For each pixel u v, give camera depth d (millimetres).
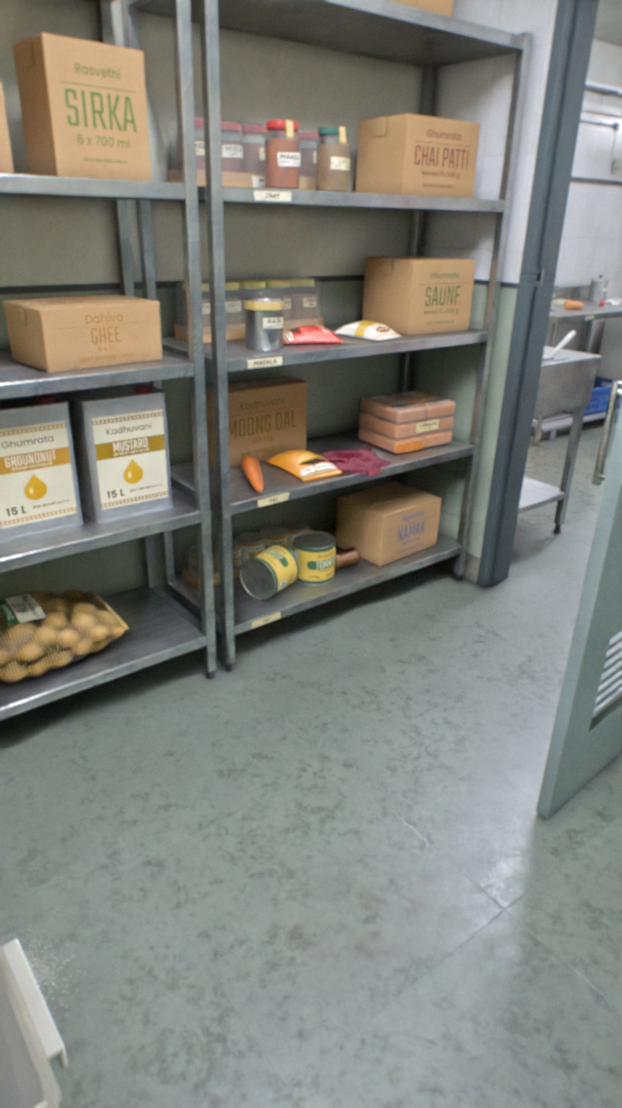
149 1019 1364
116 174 1699
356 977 1450
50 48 1520
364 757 2042
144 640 2259
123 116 1664
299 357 2130
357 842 1763
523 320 2549
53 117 1569
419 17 1975
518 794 1924
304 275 2558
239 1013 1379
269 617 2433
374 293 2563
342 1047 1327
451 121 2239
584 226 5359
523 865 1712
